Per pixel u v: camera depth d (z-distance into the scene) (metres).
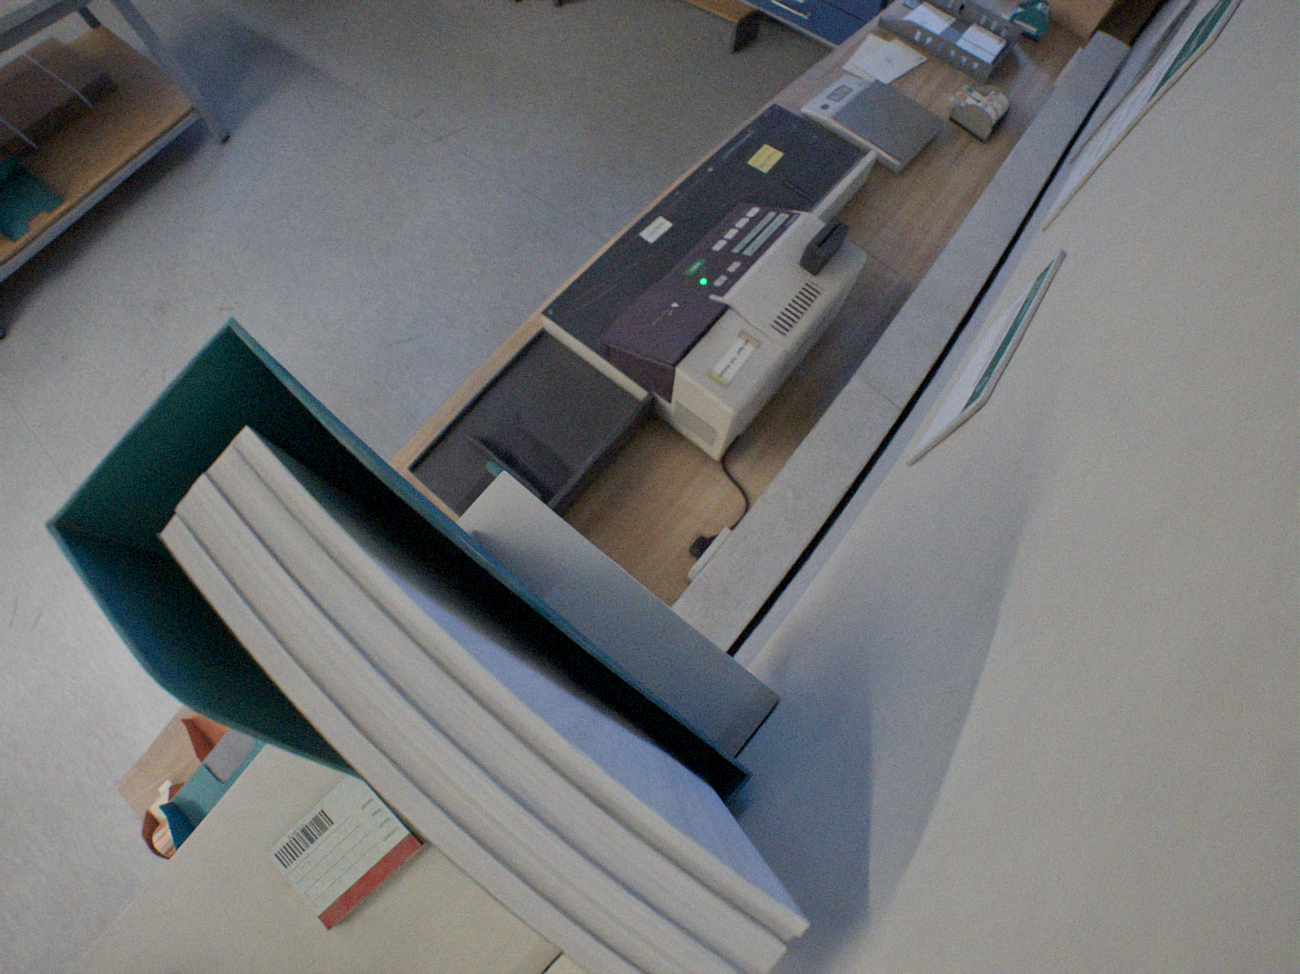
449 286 2.110
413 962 0.373
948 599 0.277
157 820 0.840
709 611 0.871
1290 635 0.090
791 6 1.890
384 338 2.050
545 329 1.153
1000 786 0.140
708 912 0.135
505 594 0.454
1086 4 1.429
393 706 0.149
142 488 0.179
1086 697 0.132
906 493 0.558
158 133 2.146
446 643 0.155
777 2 1.882
